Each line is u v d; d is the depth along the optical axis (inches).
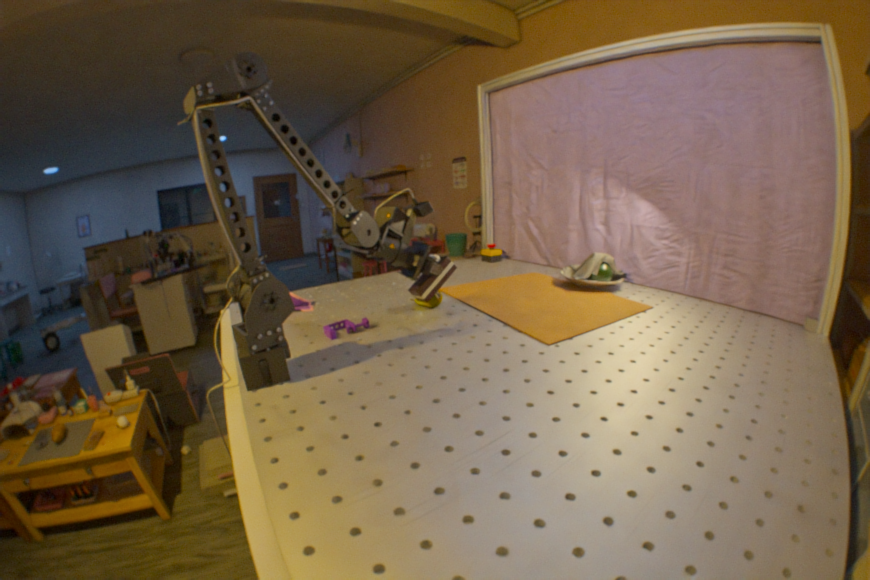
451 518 11.75
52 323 145.87
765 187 25.43
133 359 55.08
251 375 21.04
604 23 62.24
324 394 21.02
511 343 27.45
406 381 22.47
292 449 15.76
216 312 157.84
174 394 65.41
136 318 124.27
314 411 19.16
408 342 28.67
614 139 40.40
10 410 34.39
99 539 31.51
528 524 11.11
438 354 26.23
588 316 31.81
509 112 54.53
